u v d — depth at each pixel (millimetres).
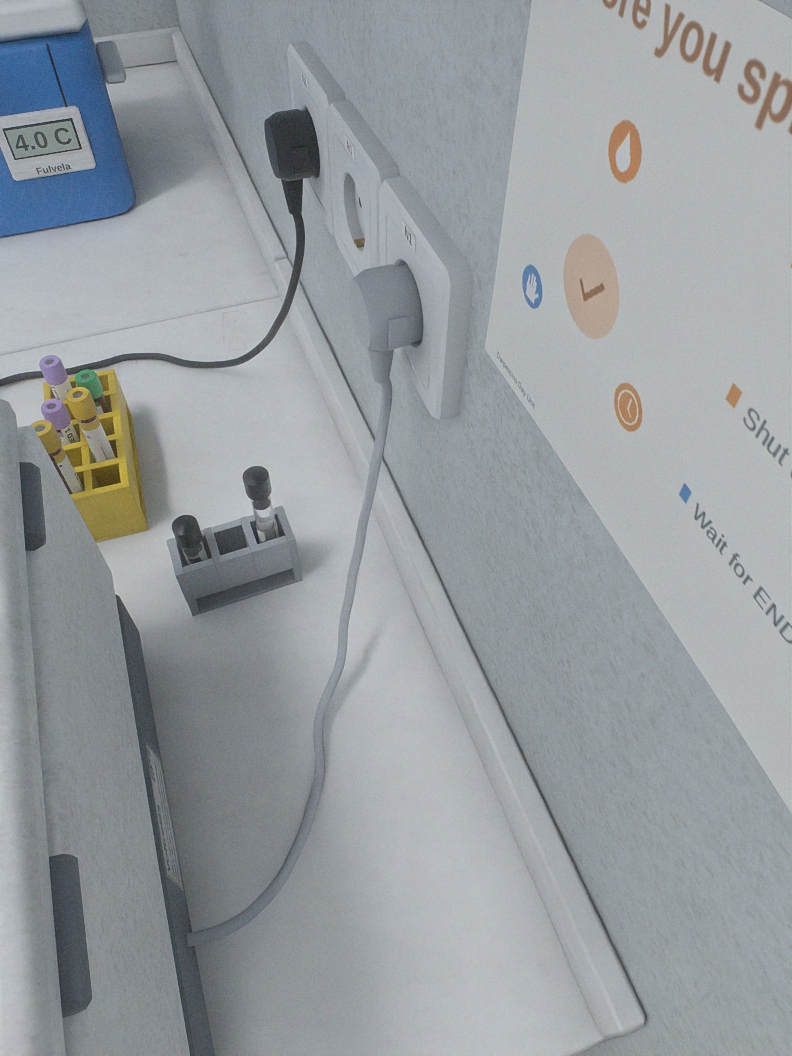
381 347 339
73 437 523
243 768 432
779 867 203
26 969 180
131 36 998
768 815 201
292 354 656
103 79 709
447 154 286
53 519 319
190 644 481
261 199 749
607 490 237
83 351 656
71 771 244
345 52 370
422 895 392
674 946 283
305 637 485
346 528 540
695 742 228
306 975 369
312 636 486
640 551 228
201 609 493
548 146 214
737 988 243
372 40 329
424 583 465
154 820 351
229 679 467
